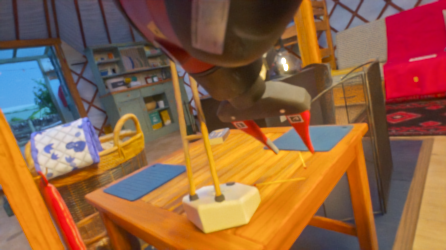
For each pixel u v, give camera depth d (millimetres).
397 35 2546
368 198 666
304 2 1639
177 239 359
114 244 666
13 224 1838
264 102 317
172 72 354
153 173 680
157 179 623
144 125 3673
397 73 2121
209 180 544
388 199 990
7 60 5082
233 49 123
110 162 953
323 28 3067
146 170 725
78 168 846
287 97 305
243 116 360
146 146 3428
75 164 831
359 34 2799
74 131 859
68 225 567
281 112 325
